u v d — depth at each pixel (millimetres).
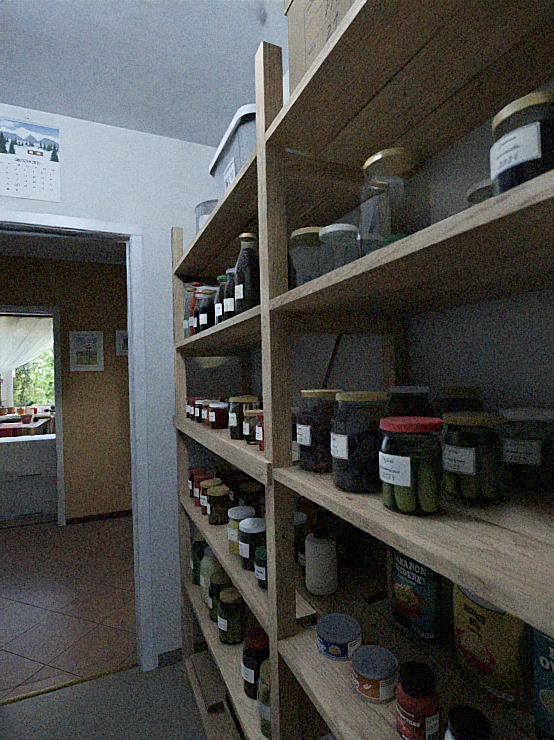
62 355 3673
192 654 1762
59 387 3655
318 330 831
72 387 3704
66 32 1286
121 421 3877
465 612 662
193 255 1494
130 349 1852
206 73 1488
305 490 654
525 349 676
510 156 345
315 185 960
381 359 1026
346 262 1160
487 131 731
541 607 302
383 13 497
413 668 575
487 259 452
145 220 1839
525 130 335
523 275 534
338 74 600
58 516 3696
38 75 1467
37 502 3925
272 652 801
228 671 1174
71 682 1741
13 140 1623
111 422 3839
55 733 1488
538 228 354
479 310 757
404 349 917
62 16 1227
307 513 1243
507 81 620
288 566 789
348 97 652
